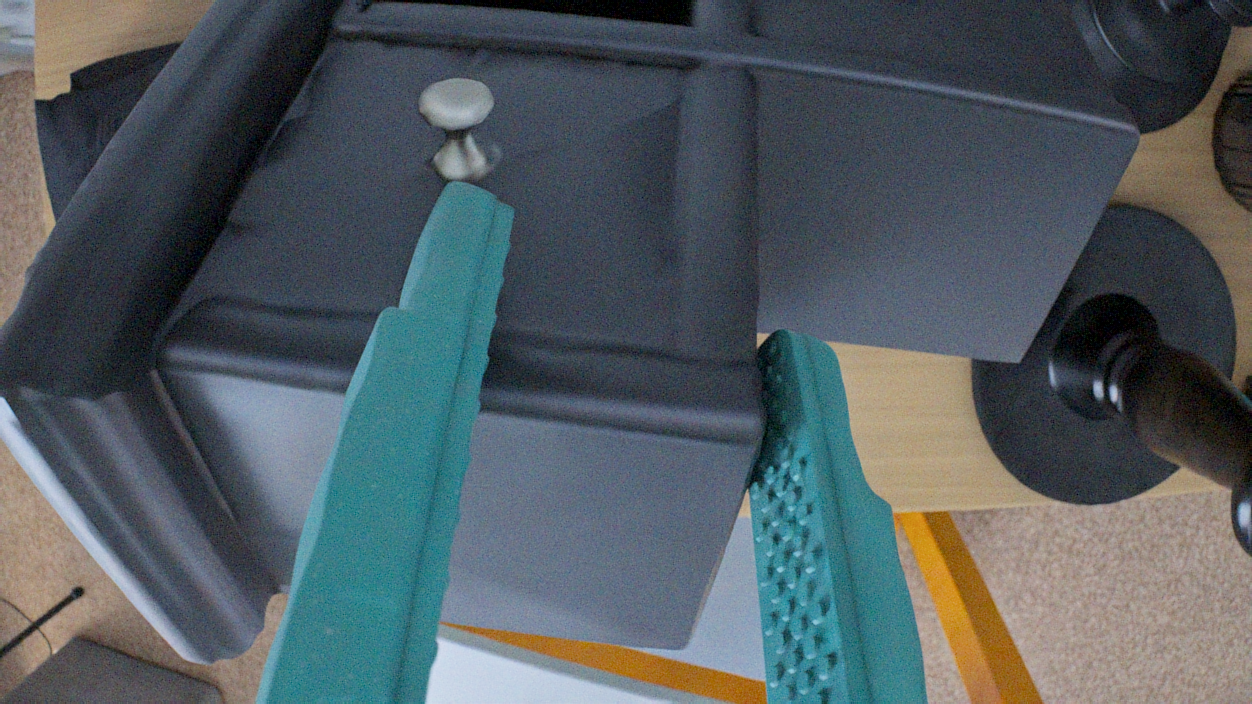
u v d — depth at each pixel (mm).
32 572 1570
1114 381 405
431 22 198
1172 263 434
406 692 79
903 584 123
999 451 460
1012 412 461
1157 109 402
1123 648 1359
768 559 135
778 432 147
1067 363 443
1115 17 354
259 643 1528
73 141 431
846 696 105
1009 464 461
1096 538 1321
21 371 112
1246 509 262
